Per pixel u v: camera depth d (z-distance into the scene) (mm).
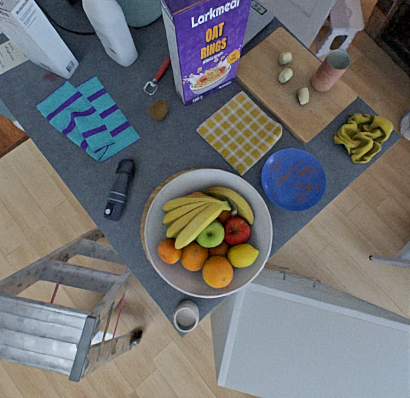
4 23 532
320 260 1500
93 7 532
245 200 543
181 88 602
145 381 1356
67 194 1551
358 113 653
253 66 682
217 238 488
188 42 459
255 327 717
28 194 1546
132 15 673
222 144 646
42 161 1590
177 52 476
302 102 648
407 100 1725
